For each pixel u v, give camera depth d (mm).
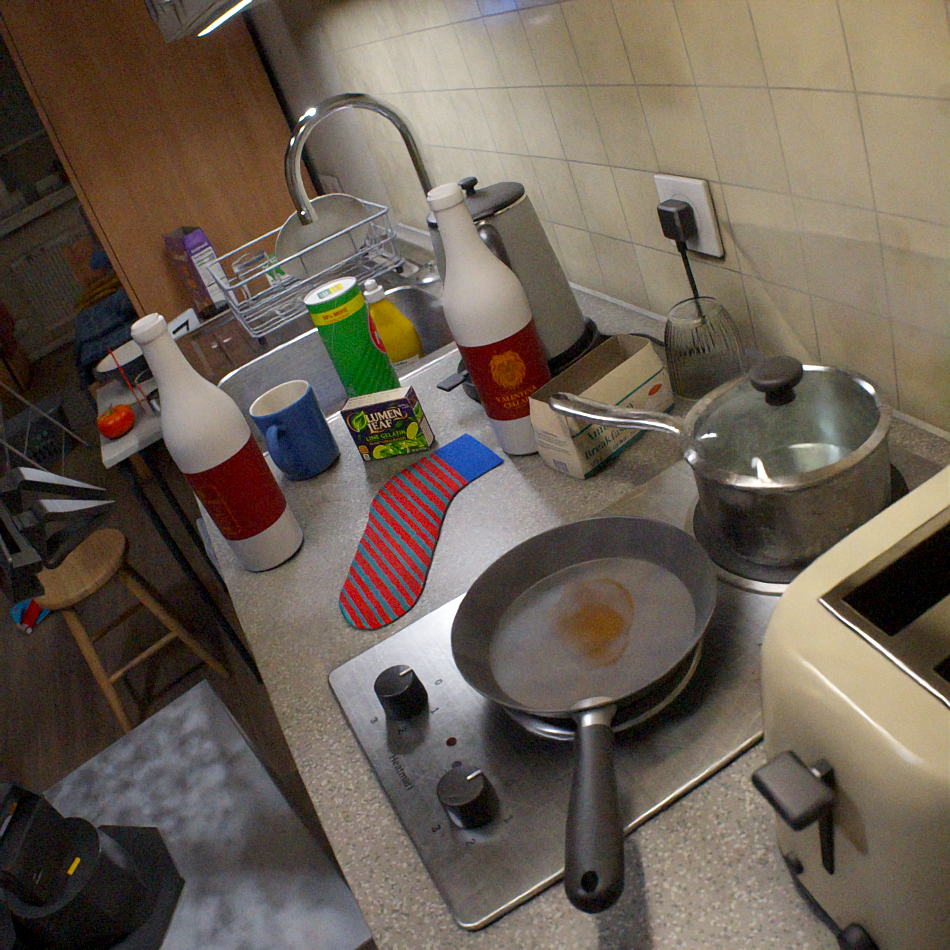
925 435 715
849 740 309
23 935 719
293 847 783
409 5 1217
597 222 1082
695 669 589
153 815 871
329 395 1507
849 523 601
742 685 563
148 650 2121
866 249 682
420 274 1488
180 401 792
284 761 1916
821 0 574
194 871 789
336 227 1566
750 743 524
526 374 855
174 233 2166
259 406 1026
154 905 753
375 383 1039
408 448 985
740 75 703
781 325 849
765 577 628
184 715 1000
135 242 2193
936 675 305
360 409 967
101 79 1998
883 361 734
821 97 633
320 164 2263
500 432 899
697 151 820
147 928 731
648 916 453
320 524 928
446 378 1027
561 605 672
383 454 997
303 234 1533
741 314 904
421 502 888
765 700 371
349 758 633
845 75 598
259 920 720
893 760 288
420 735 623
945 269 612
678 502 750
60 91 1962
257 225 2324
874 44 555
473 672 616
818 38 600
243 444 829
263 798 849
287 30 1886
